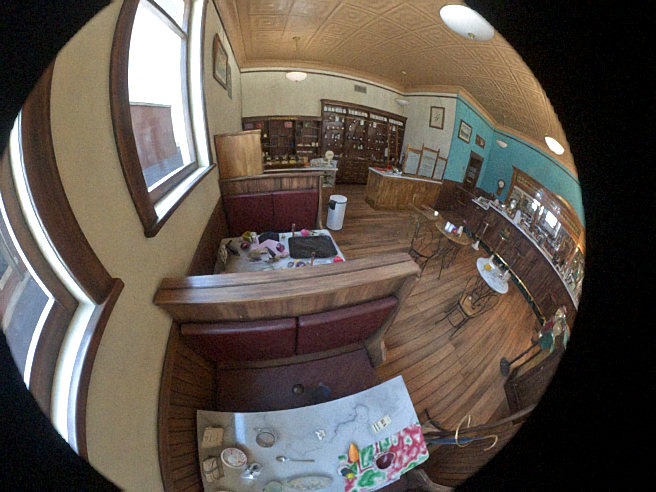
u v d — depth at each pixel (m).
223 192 1.766
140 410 0.244
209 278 0.619
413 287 0.651
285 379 0.905
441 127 2.937
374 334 0.959
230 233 2.098
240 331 0.641
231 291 0.574
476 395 0.596
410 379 1.079
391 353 1.347
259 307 0.634
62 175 0.149
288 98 3.836
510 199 2.380
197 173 1.189
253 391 0.832
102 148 0.273
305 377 0.914
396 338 1.470
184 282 0.596
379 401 0.559
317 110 4.133
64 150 0.134
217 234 1.596
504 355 0.729
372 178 3.702
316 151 4.903
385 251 2.630
